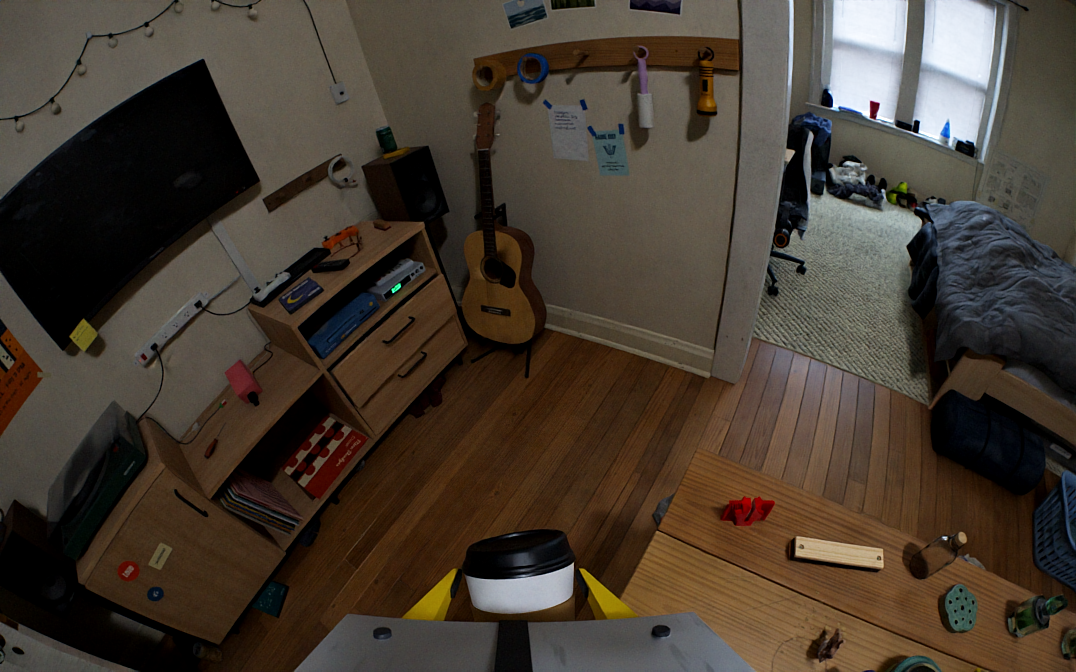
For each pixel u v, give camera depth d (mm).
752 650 393
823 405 1414
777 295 1855
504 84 1073
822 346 1606
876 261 1952
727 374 1539
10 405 572
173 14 487
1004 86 1016
